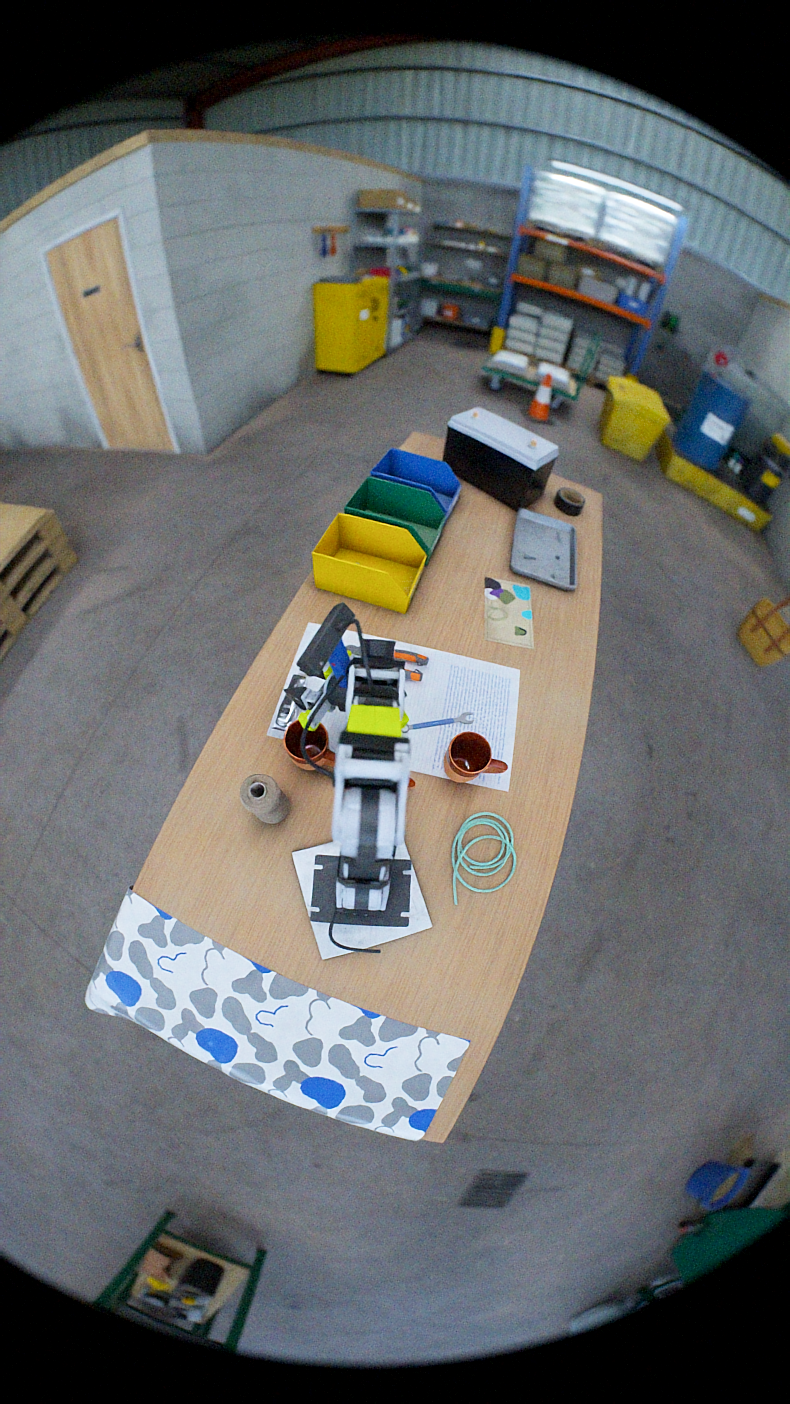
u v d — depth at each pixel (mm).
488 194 2601
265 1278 507
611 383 2868
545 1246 598
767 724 1864
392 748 468
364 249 2849
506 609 1039
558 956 1378
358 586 991
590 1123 989
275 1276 525
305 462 2686
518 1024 1255
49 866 1447
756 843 1541
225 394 2566
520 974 663
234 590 2129
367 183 2041
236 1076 554
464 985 657
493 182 2453
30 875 1414
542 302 3938
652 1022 1196
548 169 1970
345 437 2863
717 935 1348
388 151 2316
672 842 1575
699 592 2312
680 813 1636
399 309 3466
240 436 2888
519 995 1312
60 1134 815
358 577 962
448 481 1190
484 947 690
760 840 1546
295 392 3296
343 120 1771
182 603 2089
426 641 987
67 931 1328
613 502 2679
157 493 2551
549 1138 977
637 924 1416
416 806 814
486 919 715
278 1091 542
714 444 2492
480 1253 628
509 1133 1011
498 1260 582
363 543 1072
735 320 2534
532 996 1307
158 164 690
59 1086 960
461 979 662
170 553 2263
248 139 867
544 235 2470
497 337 3973
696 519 2742
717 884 1465
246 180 1206
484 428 1109
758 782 1696
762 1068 920
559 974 1342
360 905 583
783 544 2456
